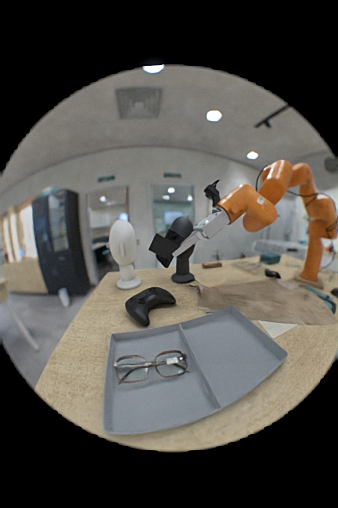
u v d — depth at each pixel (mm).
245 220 327
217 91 509
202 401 102
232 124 1044
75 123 697
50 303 1465
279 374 105
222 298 380
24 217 1384
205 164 2086
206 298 378
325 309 183
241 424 51
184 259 504
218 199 288
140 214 2115
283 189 244
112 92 451
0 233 1046
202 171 2119
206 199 2298
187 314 325
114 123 989
